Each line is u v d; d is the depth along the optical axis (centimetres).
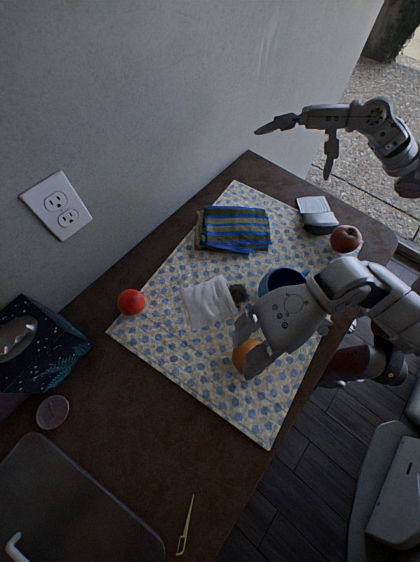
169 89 44.2
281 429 46.6
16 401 47.1
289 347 32.3
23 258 41.3
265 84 66.8
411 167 49.8
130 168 47.8
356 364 71.1
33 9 26.0
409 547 87.5
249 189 72.5
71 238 46.6
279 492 109.9
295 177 75.7
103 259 57.3
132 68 37.1
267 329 34.0
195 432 46.1
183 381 49.5
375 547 102.1
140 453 44.5
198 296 56.7
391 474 110.3
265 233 65.0
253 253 63.0
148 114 43.8
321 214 66.8
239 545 102.2
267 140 88.6
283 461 114.8
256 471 43.7
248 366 37.5
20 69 27.8
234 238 63.3
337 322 56.0
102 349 52.2
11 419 46.4
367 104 44.6
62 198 39.7
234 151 75.0
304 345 53.2
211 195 71.7
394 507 99.3
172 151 54.1
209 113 56.2
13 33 25.9
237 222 65.0
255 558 100.7
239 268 61.0
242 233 63.9
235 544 102.3
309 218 65.5
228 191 72.0
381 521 100.2
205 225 64.2
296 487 110.8
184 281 59.1
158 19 36.0
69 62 30.8
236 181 73.8
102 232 52.0
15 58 27.0
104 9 30.5
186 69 44.5
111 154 42.7
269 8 51.9
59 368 46.2
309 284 32.1
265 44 57.4
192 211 69.0
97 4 29.8
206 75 49.0
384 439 118.5
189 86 47.3
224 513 41.2
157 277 59.4
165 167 55.4
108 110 37.9
